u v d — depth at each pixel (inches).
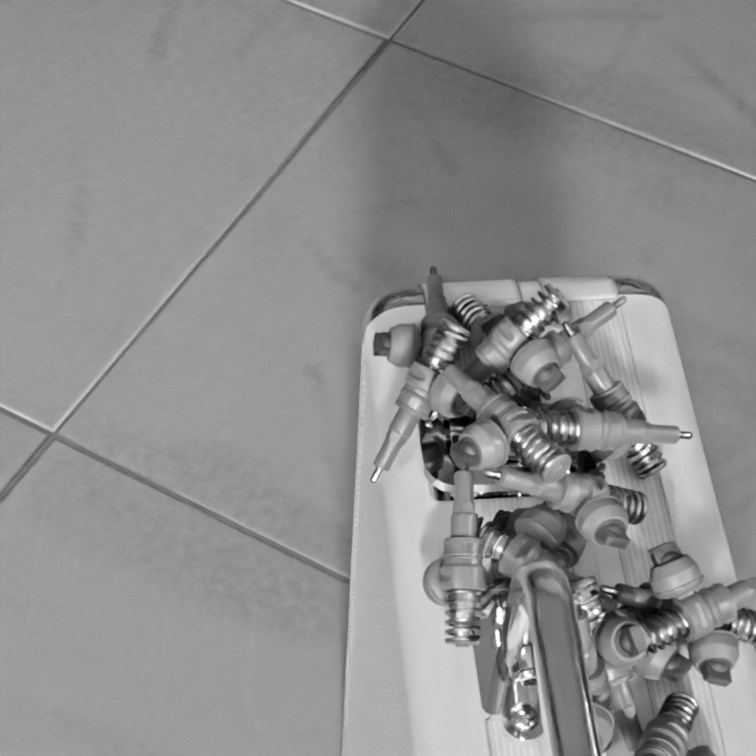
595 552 17.75
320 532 35.69
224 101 43.36
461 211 41.07
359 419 21.65
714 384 37.95
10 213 41.10
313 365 38.31
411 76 43.86
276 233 40.67
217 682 33.67
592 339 19.46
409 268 40.00
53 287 39.71
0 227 40.83
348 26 45.12
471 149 42.30
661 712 16.27
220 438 37.13
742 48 44.44
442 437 18.14
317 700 33.43
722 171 41.82
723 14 45.23
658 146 42.34
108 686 33.62
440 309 19.22
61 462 36.80
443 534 17.87
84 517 35.97
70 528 35.81
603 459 17.55
